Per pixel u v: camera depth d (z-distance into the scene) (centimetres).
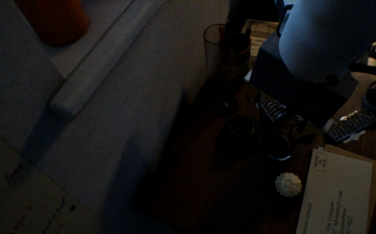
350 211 54.3
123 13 44.2
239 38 70.7
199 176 62.6
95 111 44.7
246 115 69.3
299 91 41.0
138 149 59.4
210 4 70.9
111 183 54.0
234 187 60.3
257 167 62.0
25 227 38.2
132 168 59.3
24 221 37.8
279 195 56.5
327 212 54.7
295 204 56.8
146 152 62.7
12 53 30.4
